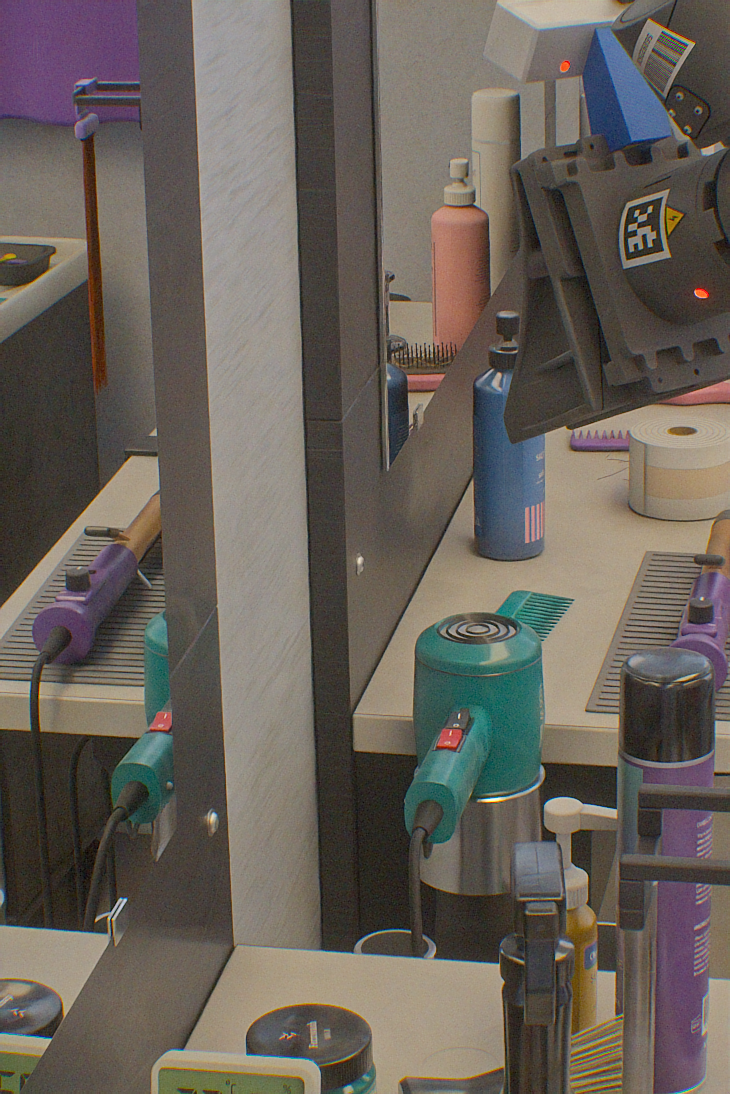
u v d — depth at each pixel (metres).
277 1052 1.502
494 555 2.345
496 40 1.076
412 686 2.106
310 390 1.983
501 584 2.297
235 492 1.809
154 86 1.477
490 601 2.263
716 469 2.414
